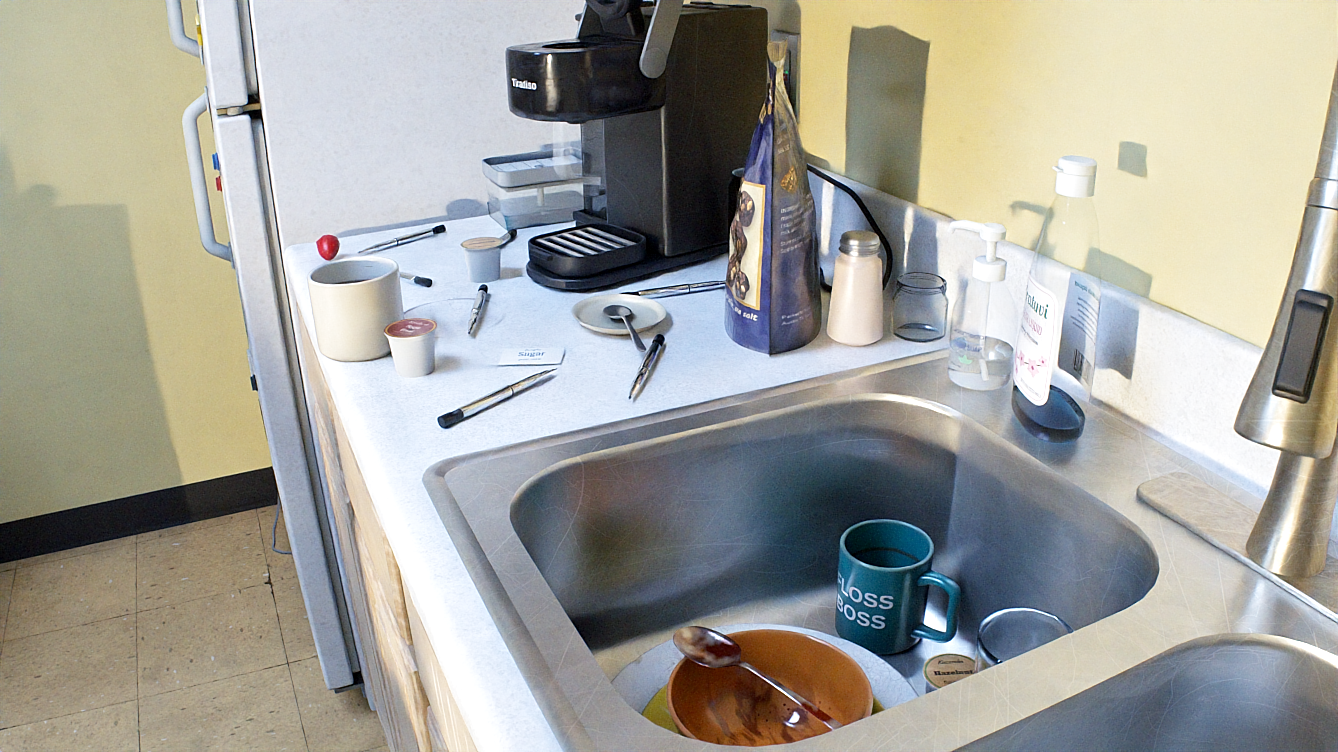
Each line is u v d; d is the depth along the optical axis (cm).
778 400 92.2
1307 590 62.8
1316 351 39.8
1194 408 81.4
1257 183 73.8
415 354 97.1
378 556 93.8
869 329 102.3
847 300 101.5
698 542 91.5
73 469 227.0
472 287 121.4
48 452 222.9
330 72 138.3
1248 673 60.9
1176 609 63.0
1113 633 61.2
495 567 69.4
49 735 174.1
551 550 83.7
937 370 97.5
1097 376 91.2
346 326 99.6
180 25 174.1
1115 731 59.7
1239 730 62.4
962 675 81.3
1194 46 76.2
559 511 83.5
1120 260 88.7
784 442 91.8
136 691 187.1
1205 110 76.8
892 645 90.0
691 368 99.2
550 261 118.9
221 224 222.8
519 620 64.0
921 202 113.4
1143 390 86.4
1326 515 62.9
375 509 88.5
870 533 93.9
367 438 86.9
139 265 217.8
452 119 148.4
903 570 86.6
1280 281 73.7
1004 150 99.5
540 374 96.4
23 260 205.6
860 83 118.9
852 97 120.9
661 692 82.9
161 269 220.3
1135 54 81.9
